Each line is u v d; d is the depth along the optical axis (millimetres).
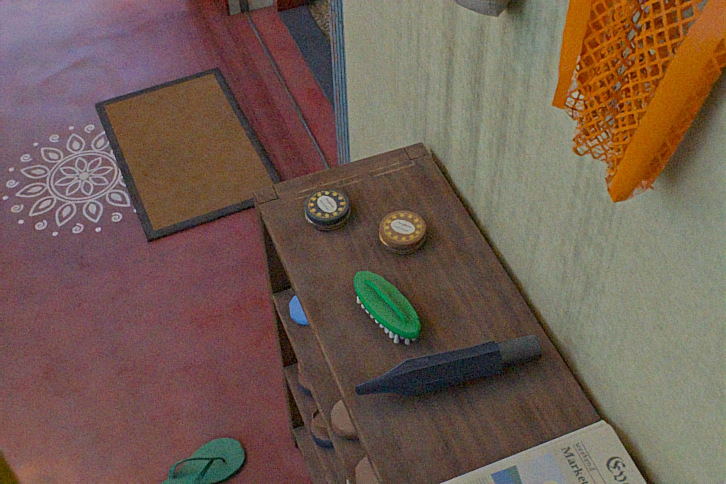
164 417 2107
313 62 2957
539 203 1245
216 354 2219
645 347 1079
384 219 1433
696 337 969
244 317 2291
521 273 1373
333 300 1361
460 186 1513
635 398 1139
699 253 920
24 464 2036
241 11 3156
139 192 2585
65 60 3021
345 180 1528
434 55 1457
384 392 1225
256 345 2233
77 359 2222
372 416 1228
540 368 1269
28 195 2605
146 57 3016
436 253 1415
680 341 1001
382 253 1419
